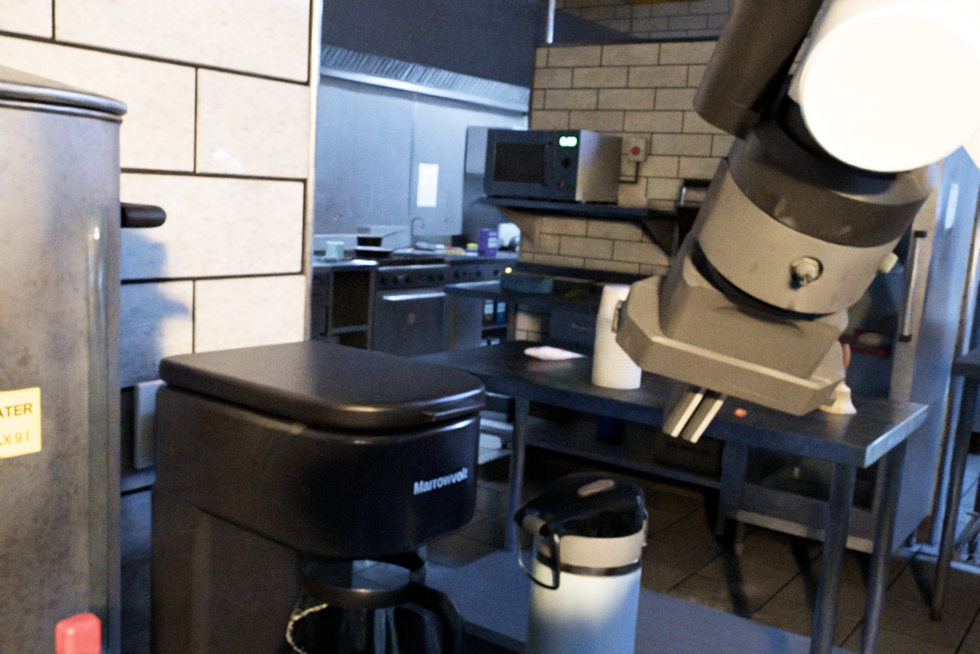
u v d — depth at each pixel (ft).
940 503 13.591
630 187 15.738
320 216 21.179
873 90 1.200
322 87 20.646
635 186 15.686
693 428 1.892
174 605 2.644
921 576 12.503
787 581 12.071
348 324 18.919
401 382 2.457
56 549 1.595
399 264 19.623
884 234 1.421
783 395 1.714
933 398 12.427
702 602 11.278
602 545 2.267
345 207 21.767
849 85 1.207
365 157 22.046
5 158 1.418
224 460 2.443
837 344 1.768
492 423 15.737
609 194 15.488
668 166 15.323
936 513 13.574
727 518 13.304
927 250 10.916
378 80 21.540
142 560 3.186
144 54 2.981
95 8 2.822
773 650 8.528
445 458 2.388
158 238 3.118
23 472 1.518
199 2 3.105
